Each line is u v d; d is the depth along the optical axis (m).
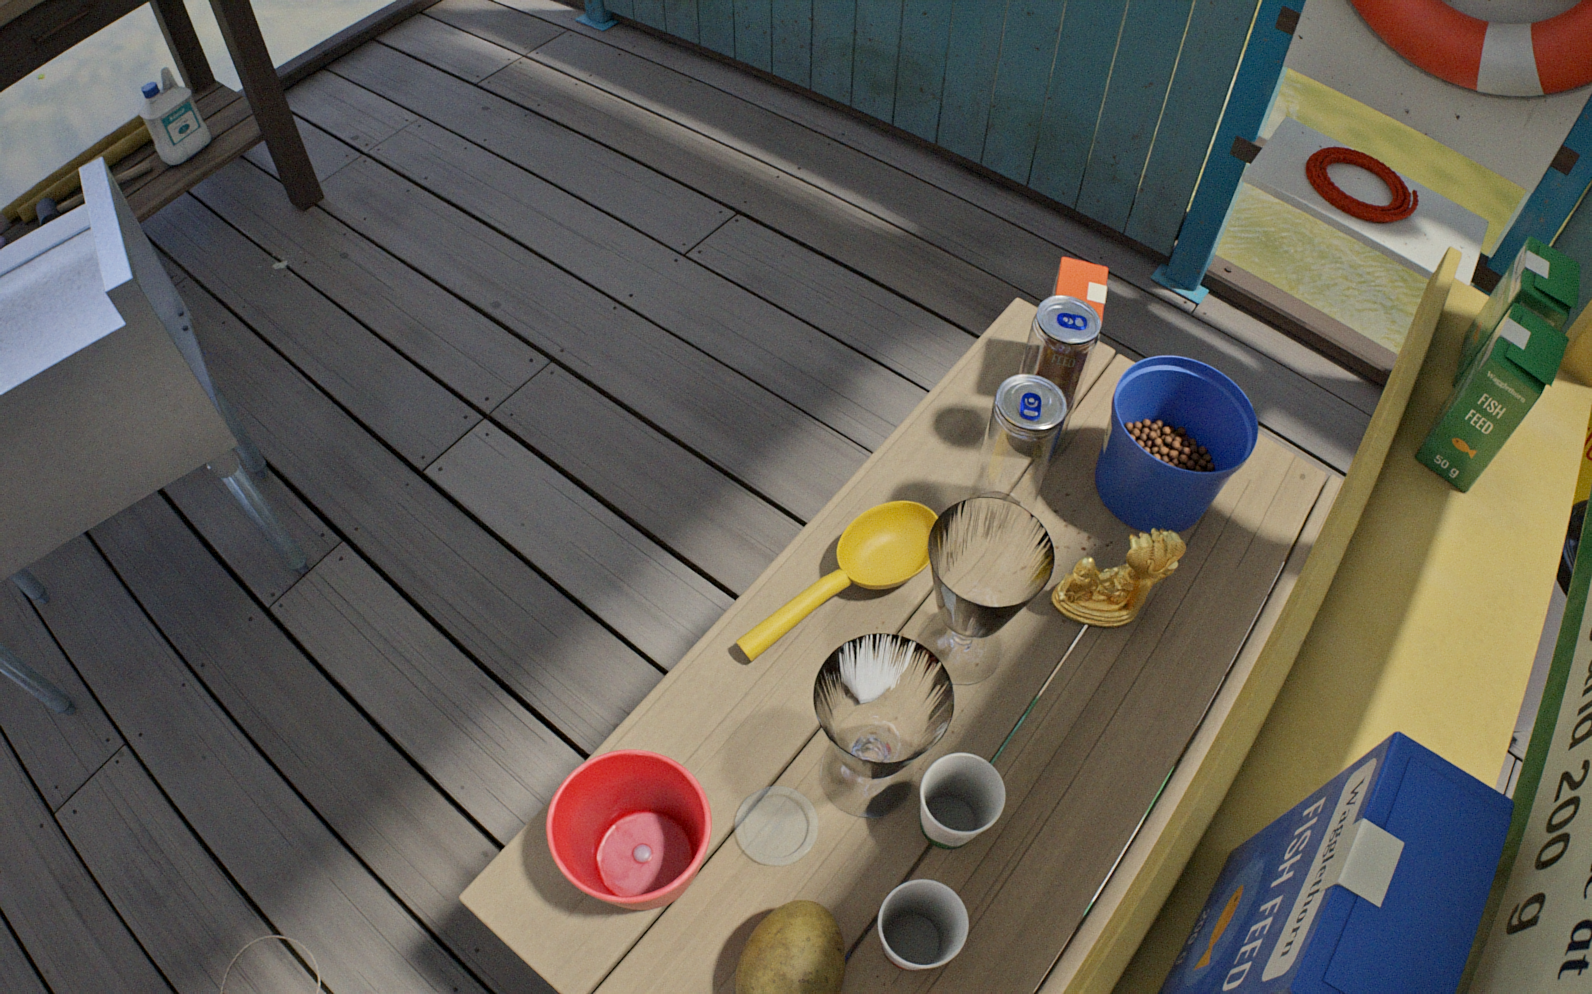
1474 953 0.273
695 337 2.071
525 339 2.077
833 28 2.309
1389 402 0.546
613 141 2.473
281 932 1.372
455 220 2.299
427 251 2.236
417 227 2.288
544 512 1.822
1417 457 0.546
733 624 0.820
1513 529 0.520
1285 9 1.580
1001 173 2.302
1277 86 1.722
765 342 2.063
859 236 2.256
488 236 2.262
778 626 0.791
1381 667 0.471
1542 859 0.267
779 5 2.361
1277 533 0.873
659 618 1.700
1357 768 0.313
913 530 0.861
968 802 0.725
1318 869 0.292
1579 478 1.428
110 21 1.657
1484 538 0.516
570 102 2.584
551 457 1.893
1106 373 0.982
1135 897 0.394
